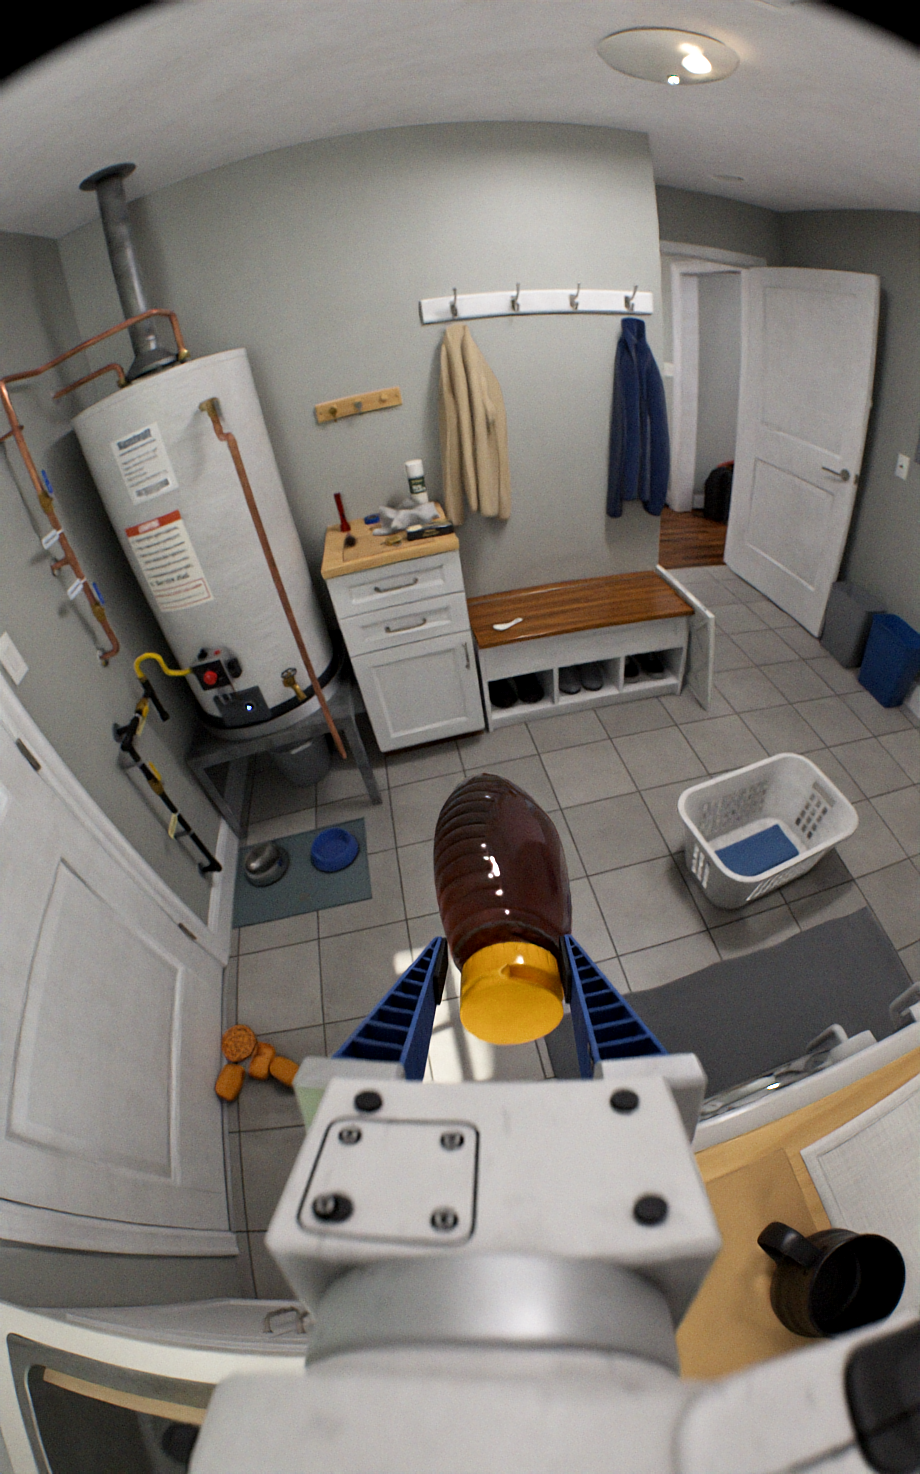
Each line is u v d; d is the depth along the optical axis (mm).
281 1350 484
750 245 1482
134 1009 1161
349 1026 1576
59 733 1063
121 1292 677
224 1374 362
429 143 733
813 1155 382
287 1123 1391
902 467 1666
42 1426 239
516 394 1570
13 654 884
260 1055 1469
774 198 1092
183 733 1795
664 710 2312
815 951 1533
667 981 1558
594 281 1238
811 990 1456
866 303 1172
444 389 1489
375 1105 102
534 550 2093
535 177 884
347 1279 66
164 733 1644
